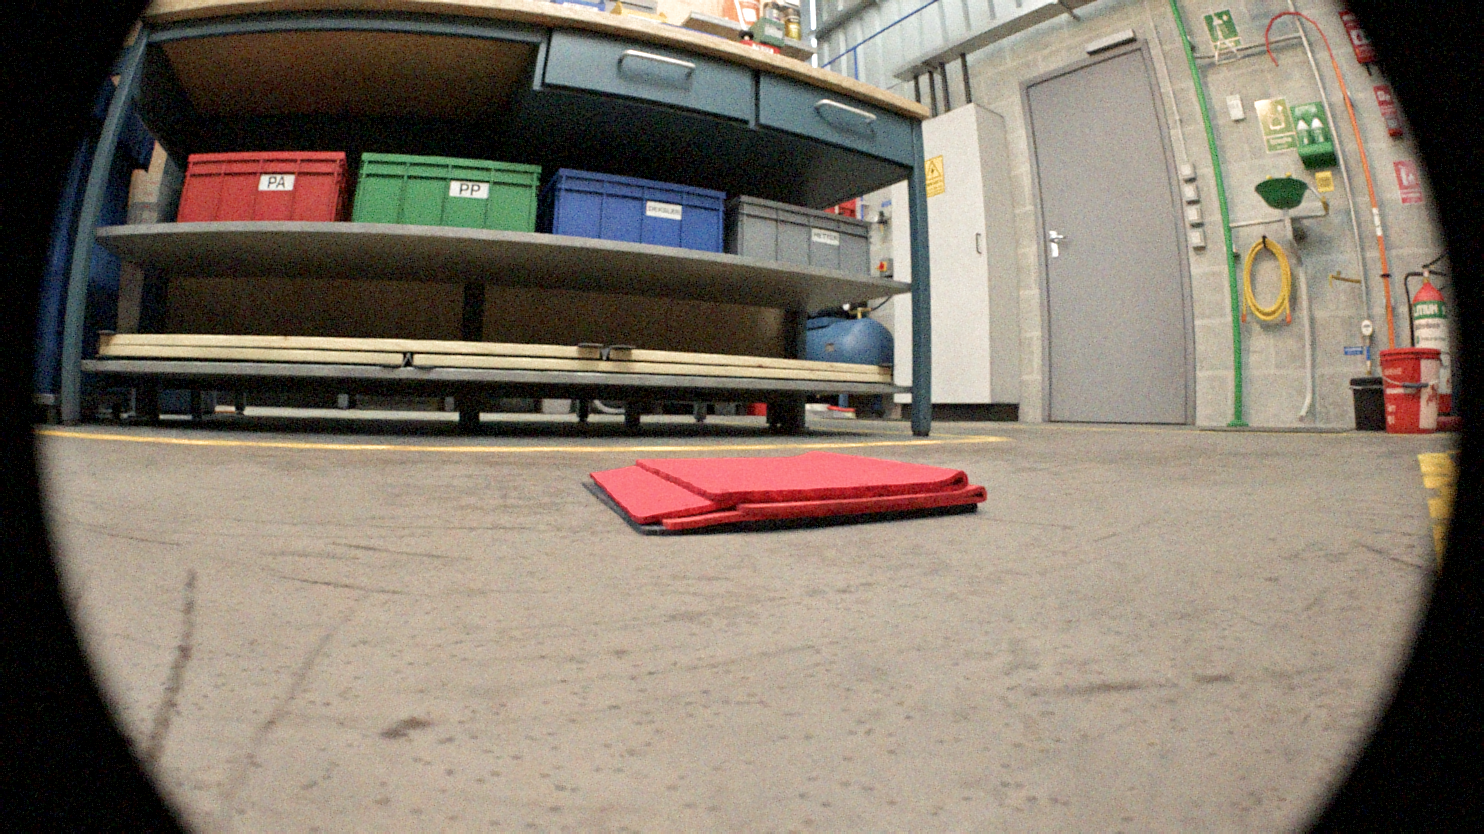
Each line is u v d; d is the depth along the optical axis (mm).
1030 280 3558
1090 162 3131
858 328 4277
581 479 616
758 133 1459
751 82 1432
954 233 3713
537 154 1553
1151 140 2757
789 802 103
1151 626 179
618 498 435
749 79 1412
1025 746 117
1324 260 1935
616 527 381
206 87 1061
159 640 114
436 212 1197
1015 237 3642
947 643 188
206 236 906
